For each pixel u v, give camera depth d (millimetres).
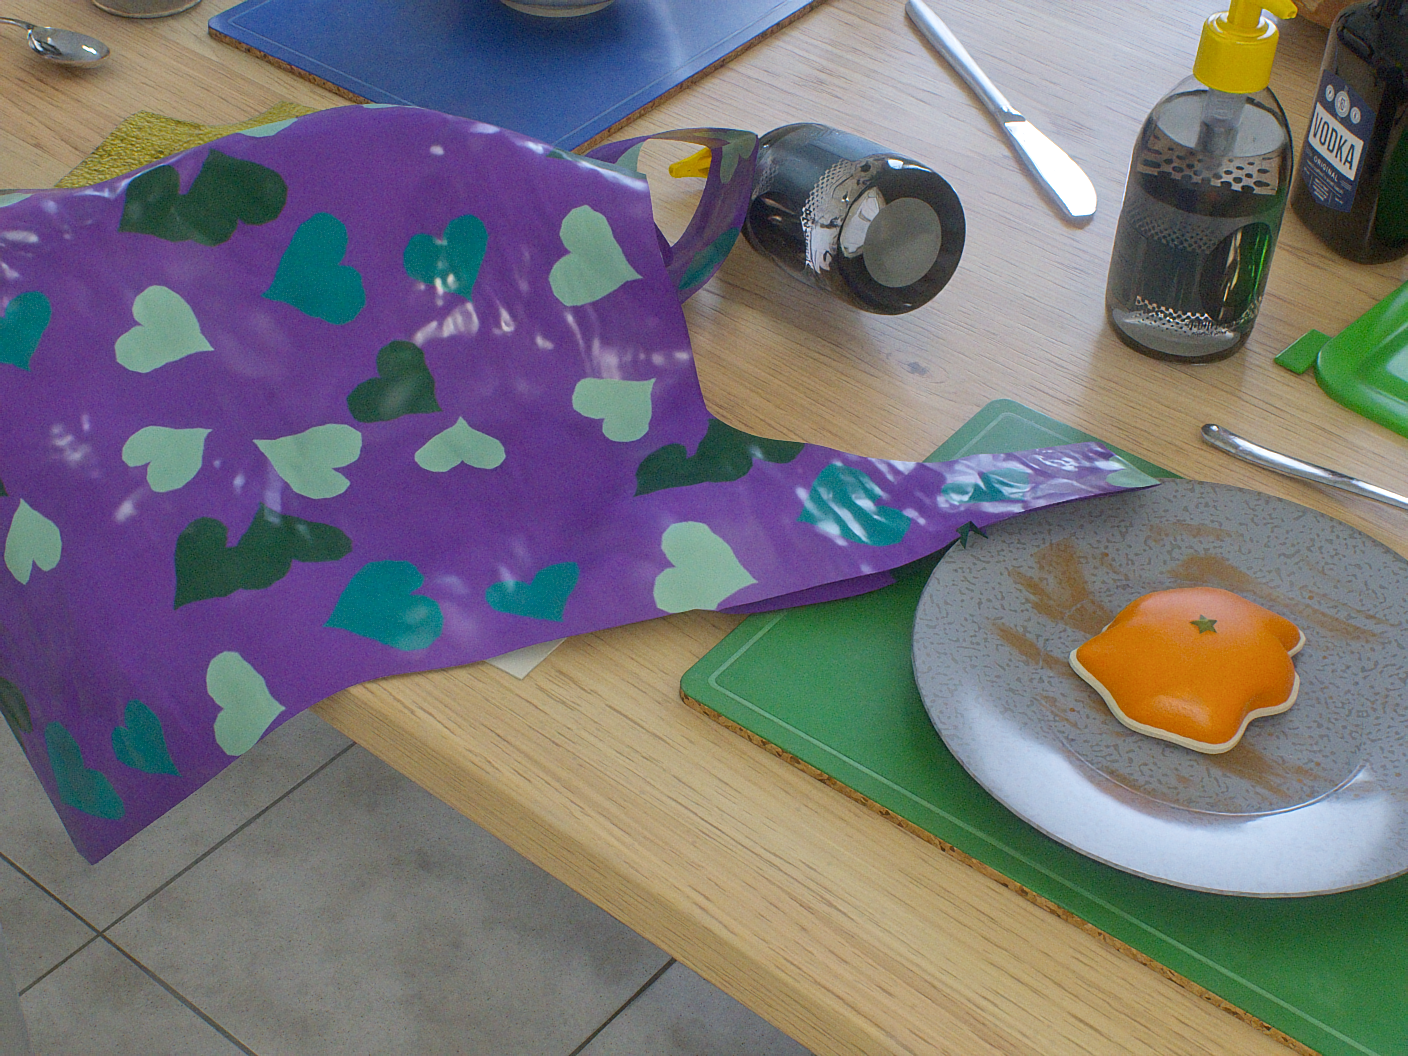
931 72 1099
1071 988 672
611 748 740
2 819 1690
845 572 787
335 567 790
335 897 1646
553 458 847
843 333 926
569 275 867
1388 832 697
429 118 889
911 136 1051
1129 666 739
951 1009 664
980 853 703
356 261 876
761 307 938
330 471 840
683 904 693
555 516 822
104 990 1573
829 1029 672
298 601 780
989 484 823
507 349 874
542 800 722
